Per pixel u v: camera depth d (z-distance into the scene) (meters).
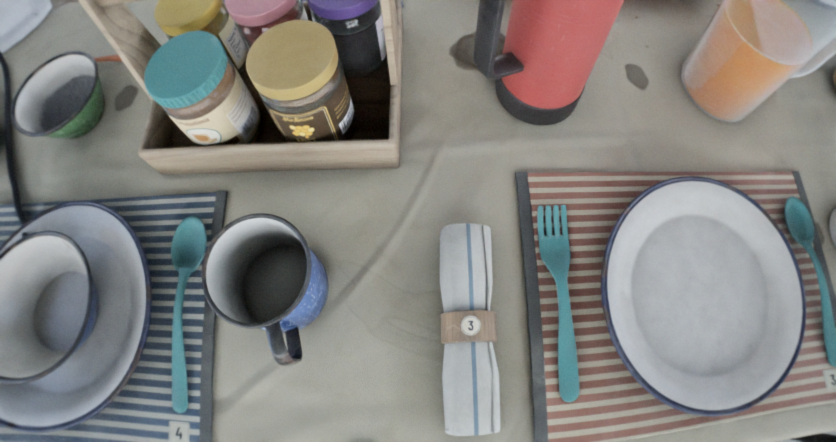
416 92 0.478
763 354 0.359
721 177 0.438
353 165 0.434
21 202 0.431
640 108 0.474
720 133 0.464
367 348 0.381
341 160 0.423
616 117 0.468
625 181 0.436
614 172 0.440
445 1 0.530
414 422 0.358
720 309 0.382
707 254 0.403
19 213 0.413
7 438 0.334
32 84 0.437
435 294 0.399
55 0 0.558
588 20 0.316
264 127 0.454
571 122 0.465
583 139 0.458
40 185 0.439
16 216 0.420
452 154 0.450
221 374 0.369
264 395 0.365
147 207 0.425
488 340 0.353
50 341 0.362
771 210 0.424
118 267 0.396
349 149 0.403
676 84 0.488
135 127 0.466
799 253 0.405
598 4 0.301
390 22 0.351
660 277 0.395
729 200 0.410
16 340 0.348
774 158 0.453
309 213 0.428
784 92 0.491
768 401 0.351
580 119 0.467
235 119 0.394
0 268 0.350
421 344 0.383
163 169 0.428
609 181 0.436
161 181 0.440
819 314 0.380
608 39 0.510
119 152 0.454
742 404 0.333
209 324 0.382
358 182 0.439
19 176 0.445
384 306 0.395
